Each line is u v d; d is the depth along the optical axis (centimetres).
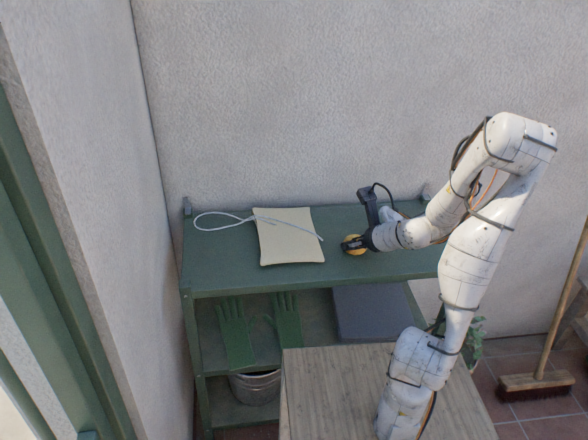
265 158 136.5
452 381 114.8
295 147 135.6
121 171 84.7
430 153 144.2
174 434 130.1
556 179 159.2
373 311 160.3
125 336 79.7
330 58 119.8
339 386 112.5
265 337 154.3
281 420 137.1
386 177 147.8
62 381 62.5
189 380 177.8
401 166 145.8
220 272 124.8
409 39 119.6
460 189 84.4
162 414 112.3
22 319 53.7
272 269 126.4
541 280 195.5
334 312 163.8
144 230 103.7
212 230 138.2
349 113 130.9
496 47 124.6
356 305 162.2
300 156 137.8
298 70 120.6
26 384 76.0
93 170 66.9
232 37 112.8
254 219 139.4
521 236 175.6
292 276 124.7
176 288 155.1
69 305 59.4
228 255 130.1
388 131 136.7
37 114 48.1
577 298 196.4
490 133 74.4
